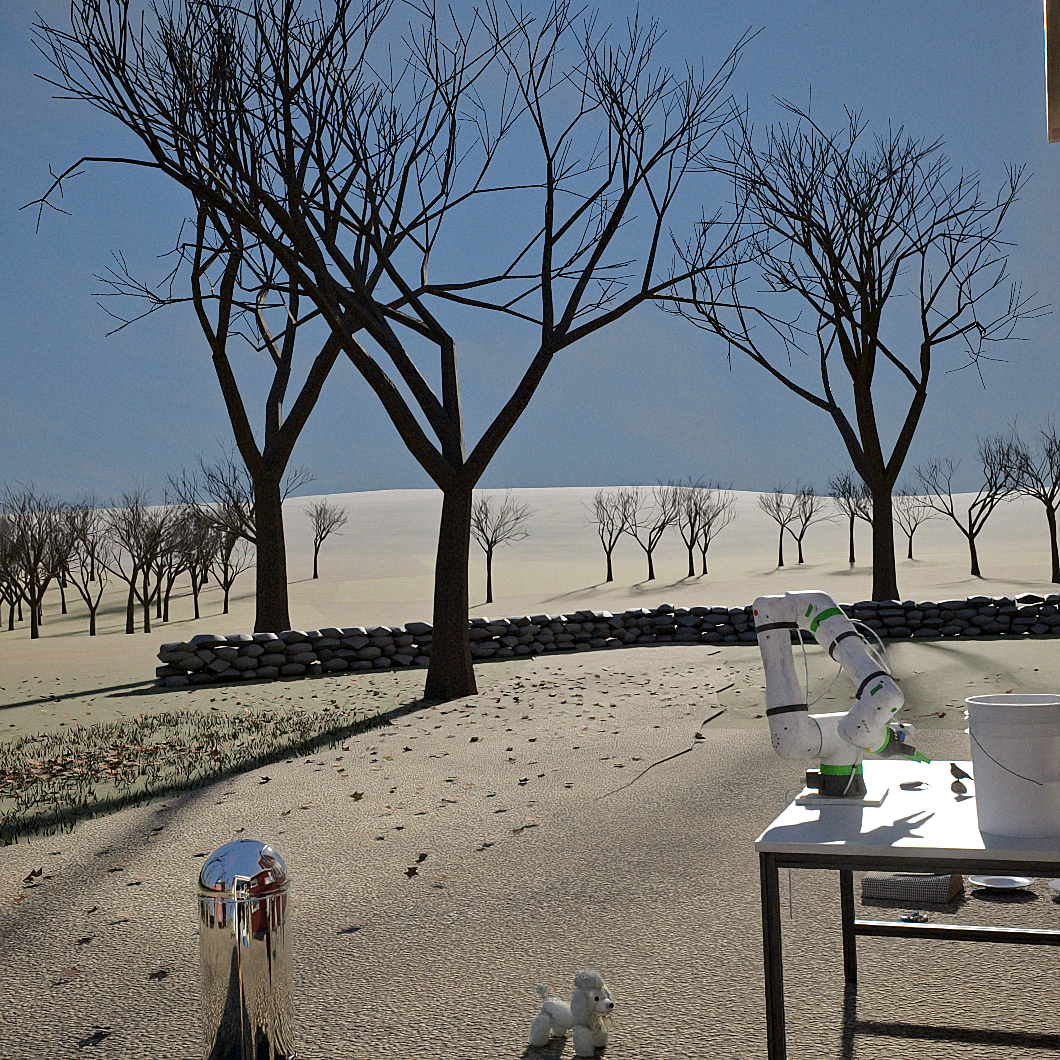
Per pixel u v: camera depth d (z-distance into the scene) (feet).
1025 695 12.780
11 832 29.130
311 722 50.441
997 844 11.680
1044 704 11.849
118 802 32.136
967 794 14.204
